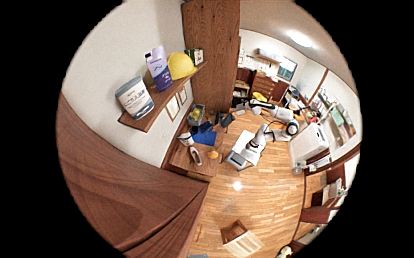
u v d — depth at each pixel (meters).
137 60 0.262
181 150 0.969
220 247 0.507
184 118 1.046
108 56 0.094
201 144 1.012
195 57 0.539
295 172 1.201
